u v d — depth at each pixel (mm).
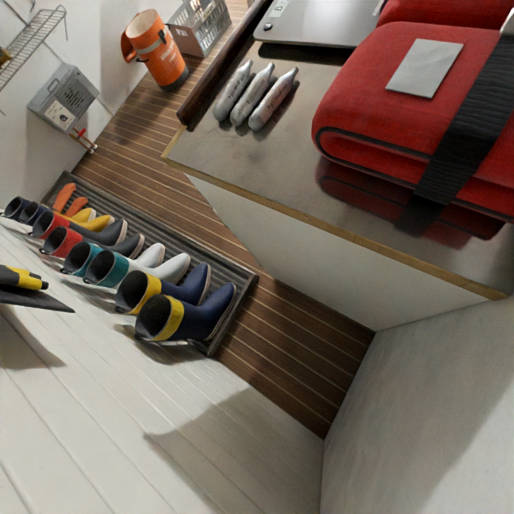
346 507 421
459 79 244
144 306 852
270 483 560
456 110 236
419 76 256
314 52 439
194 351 1118
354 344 1052
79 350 633
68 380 512
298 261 642
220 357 1179
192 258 1343
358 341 1052
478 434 214
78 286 1074
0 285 468
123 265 995
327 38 416
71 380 517
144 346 873
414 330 538
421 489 252
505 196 253
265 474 581
